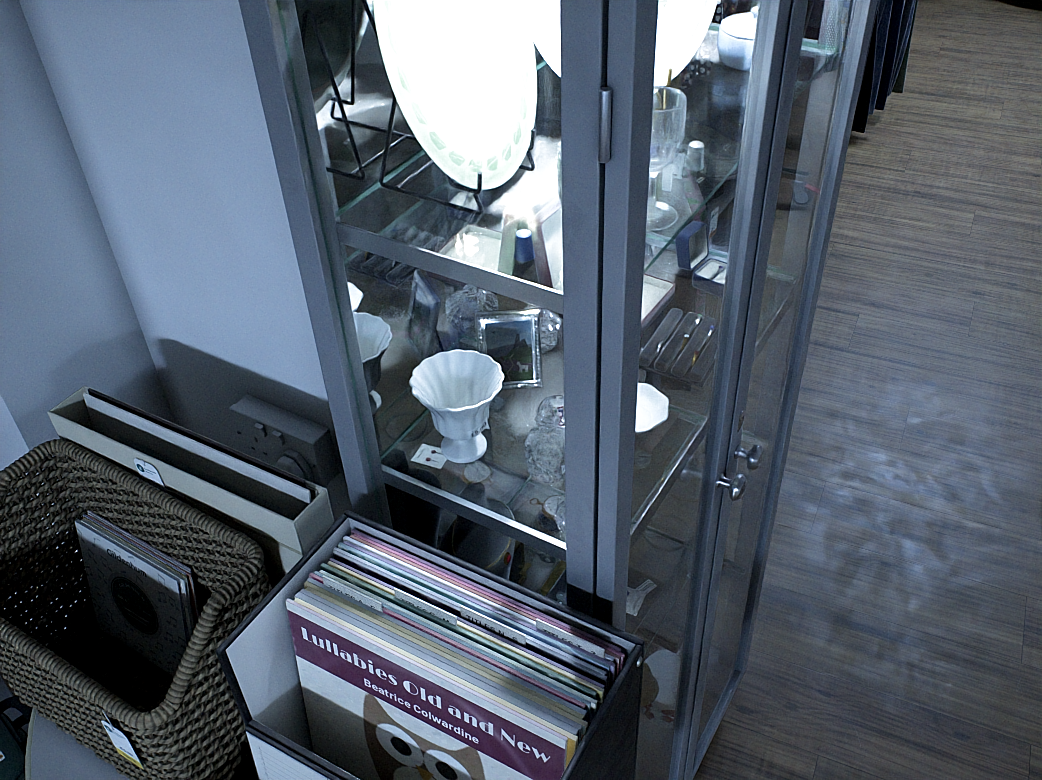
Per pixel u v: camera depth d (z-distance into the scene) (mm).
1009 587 2210
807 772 1899
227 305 1238
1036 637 2111
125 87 1086
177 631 1219
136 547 1208
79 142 1195
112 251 1304
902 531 2340
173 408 1480
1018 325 2916
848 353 2845
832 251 3244
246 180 1072
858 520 2369
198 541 1127
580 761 832
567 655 920
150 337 1388
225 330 1275
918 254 3213
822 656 2090
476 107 889
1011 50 4384
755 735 1959
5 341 1210
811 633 2133
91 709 1075
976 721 1969
